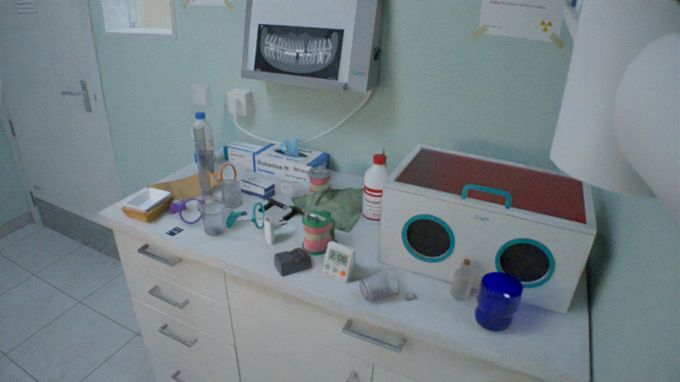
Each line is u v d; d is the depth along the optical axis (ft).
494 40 3.665
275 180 4.715
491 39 3.672
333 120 4.718
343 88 4.031
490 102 3.901
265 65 4.417
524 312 2.916
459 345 2.698
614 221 2.921
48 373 5.639
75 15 5.889
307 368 3.661
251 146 5.152
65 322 6.573
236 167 5.001
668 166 0.399
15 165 8.627
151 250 3.987
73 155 7.339
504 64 3.710
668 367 1.448
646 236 2.134
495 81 3.805
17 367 5.665
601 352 2.406
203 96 5.356
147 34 5.391
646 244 2.104
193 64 5.268
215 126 5.519
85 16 5.748
